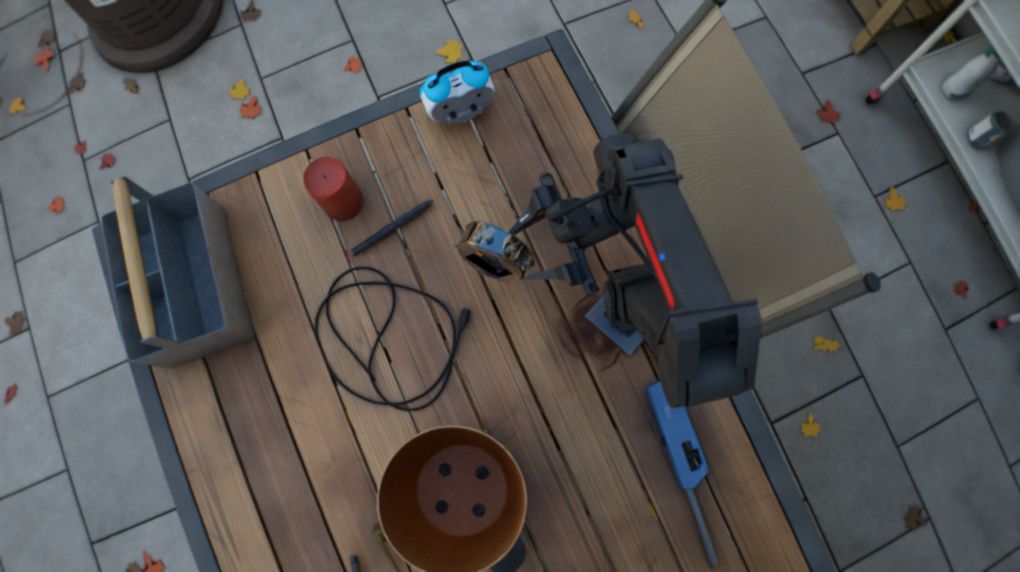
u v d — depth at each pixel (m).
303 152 1.077
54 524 1.644
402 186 1.062
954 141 1.645
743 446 0.972
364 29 1.946
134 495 1.662
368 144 1.078
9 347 1.748
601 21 1.944
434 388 0.995
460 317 1.004
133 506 1.656
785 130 0.855
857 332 1.741
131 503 1.658
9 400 1.716
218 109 1.895
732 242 1.004
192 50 1.924
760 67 1.911
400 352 1.006
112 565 1.622
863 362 1.723
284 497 0.962
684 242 0.654
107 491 1.664
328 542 0.948
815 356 1.729
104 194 1.842
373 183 1.064
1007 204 1.607
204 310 1.020
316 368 1.002
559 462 0.970
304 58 1.928
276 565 0.940
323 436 0.980
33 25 1.976
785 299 0.931
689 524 0.949
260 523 0.953
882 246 1.792
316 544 0.947
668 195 0.692
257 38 1.944
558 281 1.028
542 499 0.959
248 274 1.034
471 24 1.945
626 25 1.941
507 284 1.027
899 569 1.606
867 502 1.645
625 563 0.938
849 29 1.941
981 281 1.768
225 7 1.972
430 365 1.002
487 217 1.050
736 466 0.966
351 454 0.974
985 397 1.698
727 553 0.940
